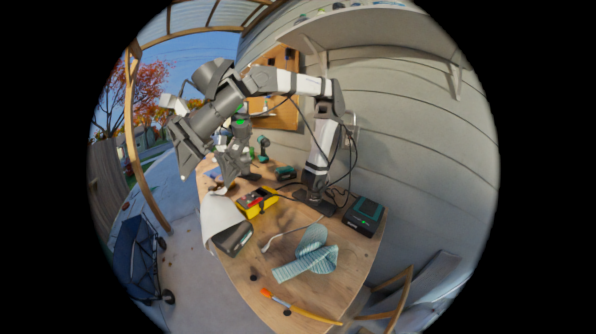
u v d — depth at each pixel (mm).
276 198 470
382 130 385
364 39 219
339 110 318
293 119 686
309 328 83
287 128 745
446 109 131
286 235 336
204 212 258
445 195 200
